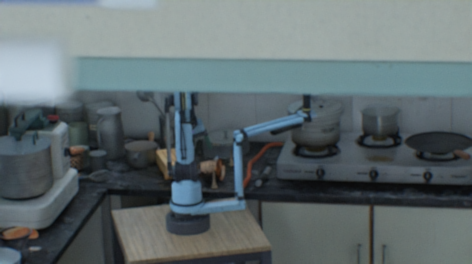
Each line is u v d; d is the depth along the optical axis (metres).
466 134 5.596
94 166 5.468
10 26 2.038
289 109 5.288
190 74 2.001
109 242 5.391
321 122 5.228
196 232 4.845
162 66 2.006
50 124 5.144
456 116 5.580
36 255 4.710
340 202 5.145
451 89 1.931
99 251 5.367
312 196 5.159
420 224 5.122
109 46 2.017
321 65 1.957
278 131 5.121
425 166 5.150
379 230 5.163
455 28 1.907
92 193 5.269
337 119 5.267
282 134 5.754
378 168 5.183
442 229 5.111
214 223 4.943
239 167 4.817
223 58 1.988
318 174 5.207
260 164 5.508
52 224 4.978
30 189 4.890
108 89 2.072
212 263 4.709
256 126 4.840
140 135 5.883
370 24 1.929
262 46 1.970
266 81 1.981
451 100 5.563
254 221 4.946
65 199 5.090
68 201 5.130
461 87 1.927
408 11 1.912
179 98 4.801
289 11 1.946
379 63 1.940
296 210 5.204
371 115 5.347
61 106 5.784
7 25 2.038
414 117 5.617
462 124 5.586
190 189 4.820
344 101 5.654
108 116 5.587
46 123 5.120
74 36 2.023
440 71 1.926
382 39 1.932
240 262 5.229
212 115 5.789
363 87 1.955
